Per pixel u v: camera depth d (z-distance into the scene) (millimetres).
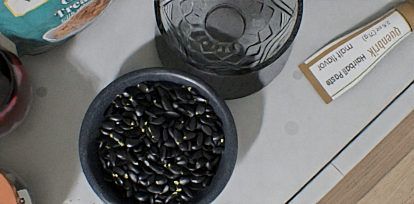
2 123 779
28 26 761
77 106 853
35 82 856
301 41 868
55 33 798
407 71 865
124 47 864
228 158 806
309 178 846
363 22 873
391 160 1637
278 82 861
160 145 809
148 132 810
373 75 864
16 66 777
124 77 816
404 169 1635
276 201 842
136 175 805
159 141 809
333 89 857
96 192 798
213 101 816
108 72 859
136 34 866
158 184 805
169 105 814
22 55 858
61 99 854
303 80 862
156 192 803
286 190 843
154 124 817
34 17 750
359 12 874
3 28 759
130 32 867
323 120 856
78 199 838
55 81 857
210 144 814
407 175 1634
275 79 861
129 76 816
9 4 715
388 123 858
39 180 841
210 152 812
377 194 1627
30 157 844
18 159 844
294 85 861
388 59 867
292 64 864
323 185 847
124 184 807
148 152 808
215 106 817
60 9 765
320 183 847
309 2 875
